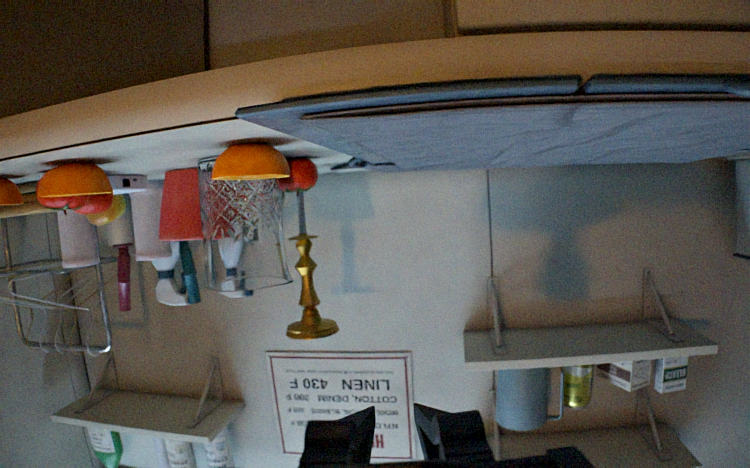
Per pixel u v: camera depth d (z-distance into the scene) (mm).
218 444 997
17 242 957
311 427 180
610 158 688
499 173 936
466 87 208
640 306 919
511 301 960
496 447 893
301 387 1050
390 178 970
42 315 1020
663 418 935
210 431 921
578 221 922
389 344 1010
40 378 991
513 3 267
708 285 890
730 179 859
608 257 919
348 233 996
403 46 260
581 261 929
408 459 1032
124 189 555
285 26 967
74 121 299
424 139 349
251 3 972
